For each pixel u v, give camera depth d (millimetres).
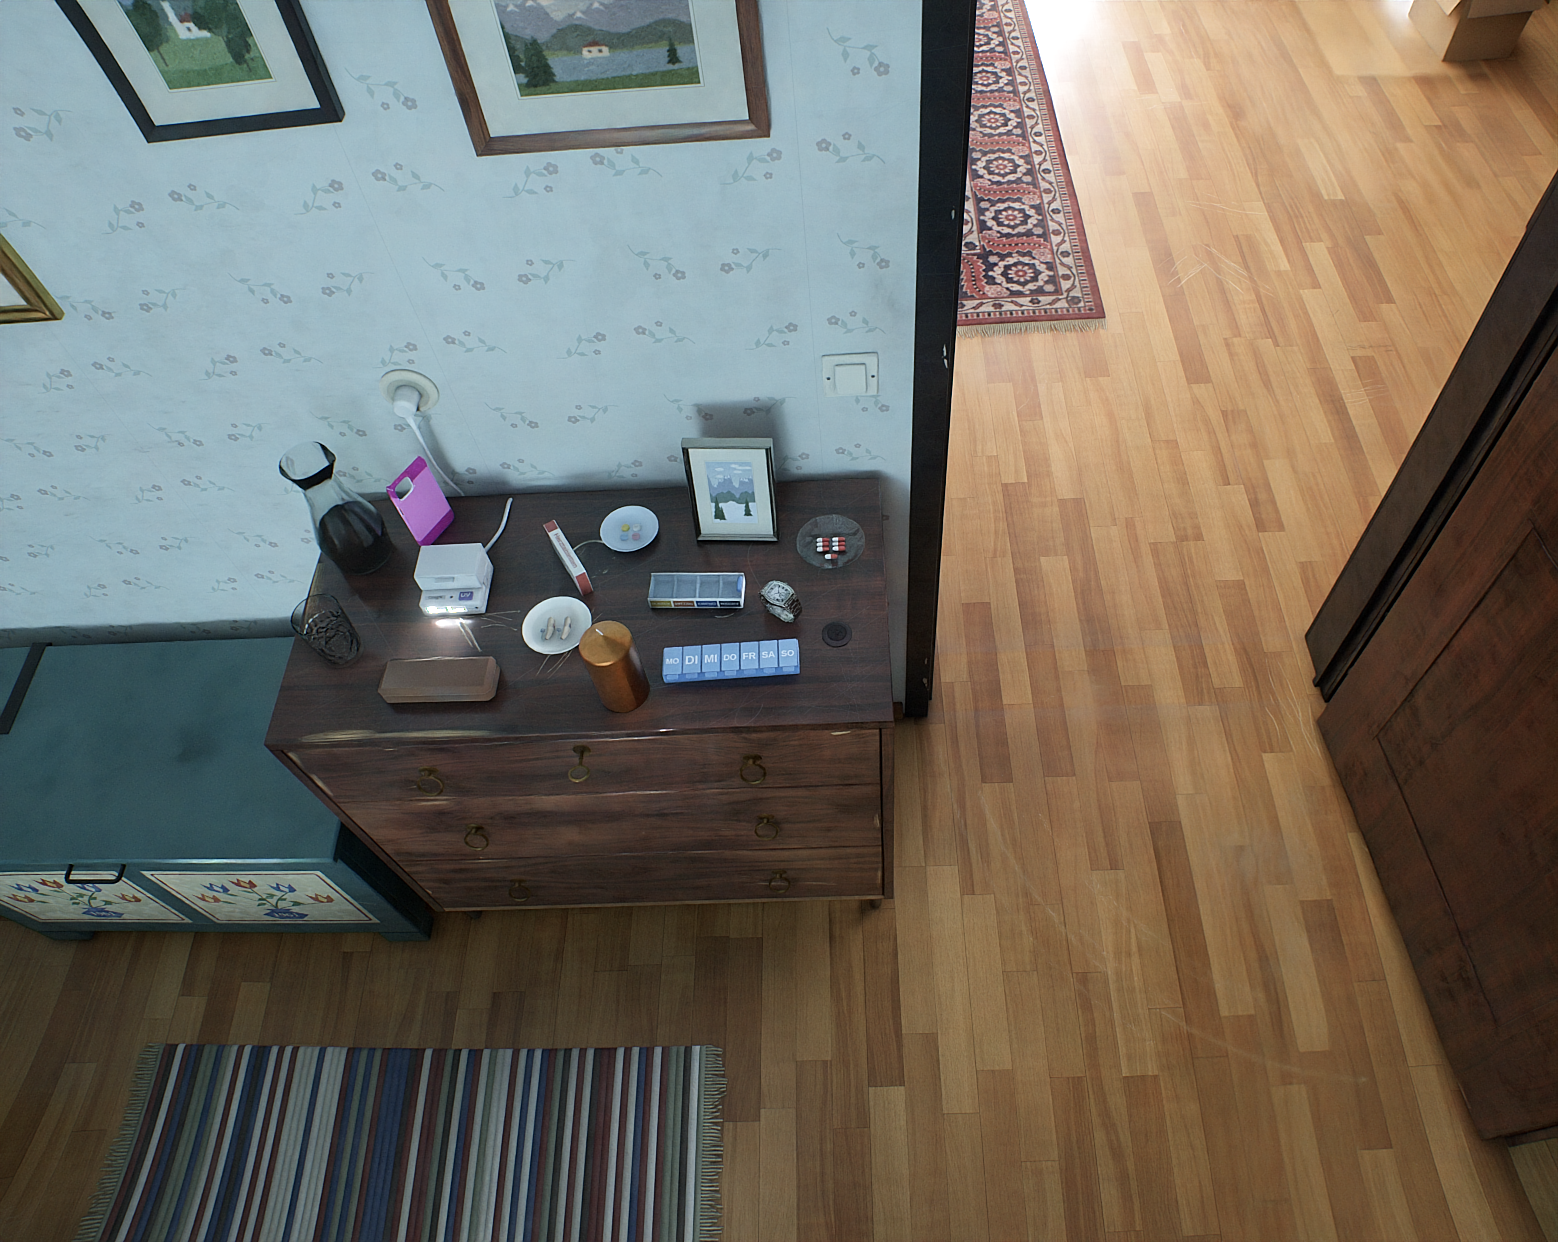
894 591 2033
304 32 1127
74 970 2201
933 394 1593
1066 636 2519
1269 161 3485
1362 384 2910
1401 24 3936
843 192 1325
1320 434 2818
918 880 2213
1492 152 3468
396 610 1639
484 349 1530
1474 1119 1877
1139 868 2200
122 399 1596
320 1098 2030
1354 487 2714
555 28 1138
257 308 1461
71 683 2009
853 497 1711
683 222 1359
